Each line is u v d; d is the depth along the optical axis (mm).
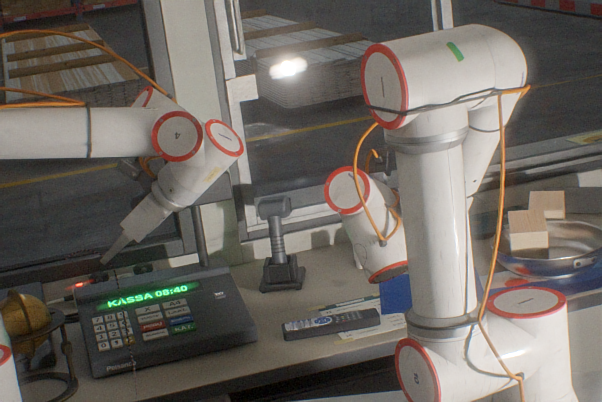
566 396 1615
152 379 2114
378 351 2141
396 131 1447
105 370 2137
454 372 1513
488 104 1488
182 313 2255
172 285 2364
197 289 2341
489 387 1550
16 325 2026
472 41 1444
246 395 2166
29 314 2038
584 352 2996
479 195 2833
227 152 1775
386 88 1435
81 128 1610
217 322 2223
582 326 2975
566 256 2432
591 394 1753
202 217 2650
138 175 1857
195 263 2439
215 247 2677
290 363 2103
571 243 2496
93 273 2569
